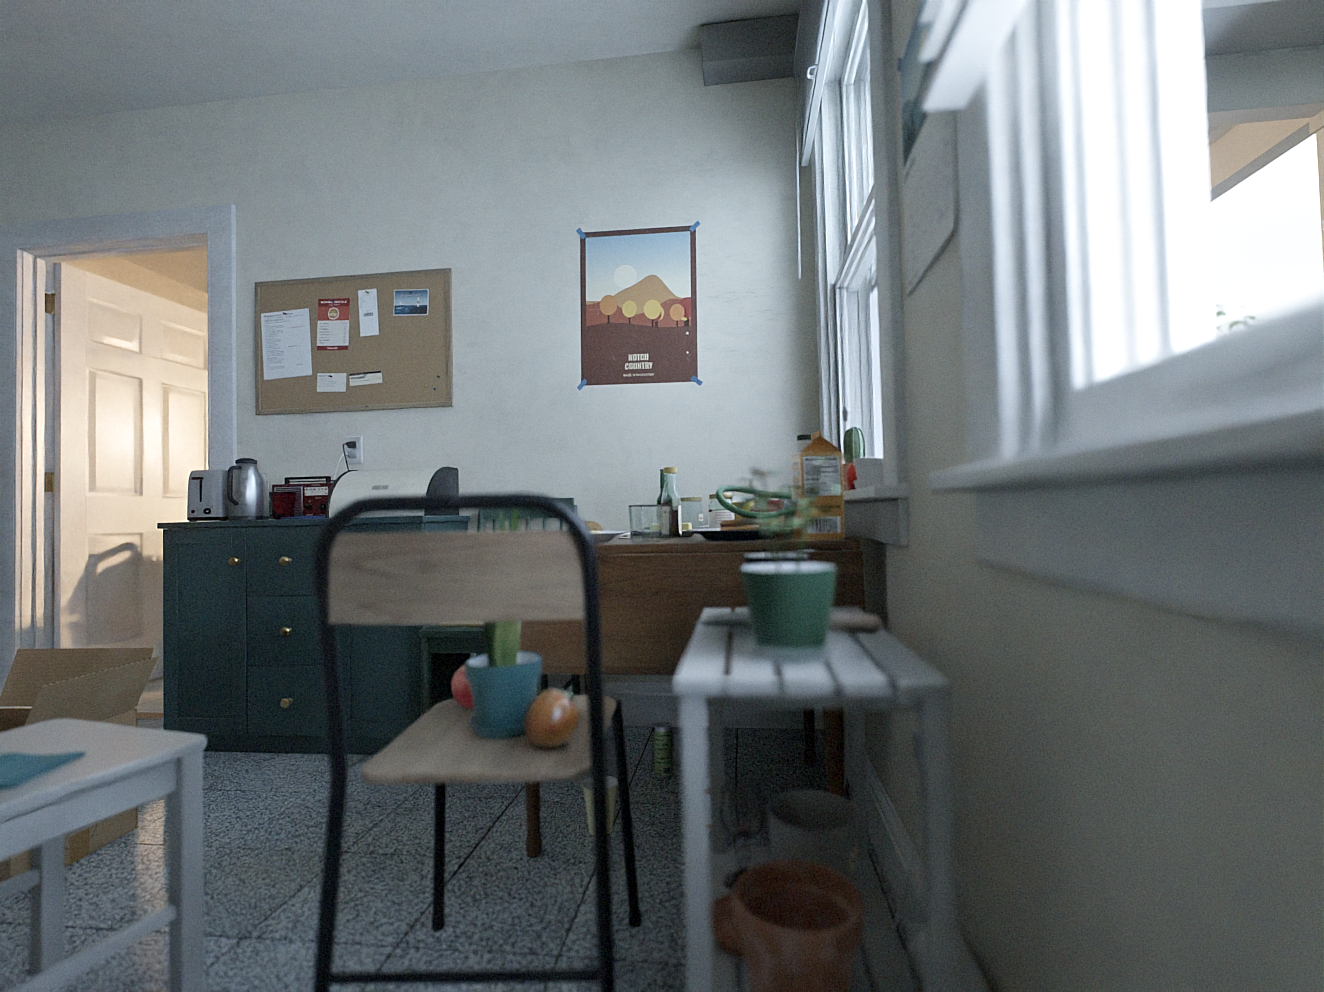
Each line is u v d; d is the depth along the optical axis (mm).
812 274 2431
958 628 932
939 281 974
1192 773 447
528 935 1239
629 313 2507
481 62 2555
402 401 2602
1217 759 423
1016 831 747
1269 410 295
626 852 1250
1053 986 665
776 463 2429
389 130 2652
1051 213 679
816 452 1521
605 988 834
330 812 873
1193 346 473
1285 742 369
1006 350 707
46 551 2906
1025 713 714
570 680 2342
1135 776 513
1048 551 616
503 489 2554
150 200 2776
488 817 1732
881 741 1498
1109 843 554
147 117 2788
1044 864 678
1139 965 515
